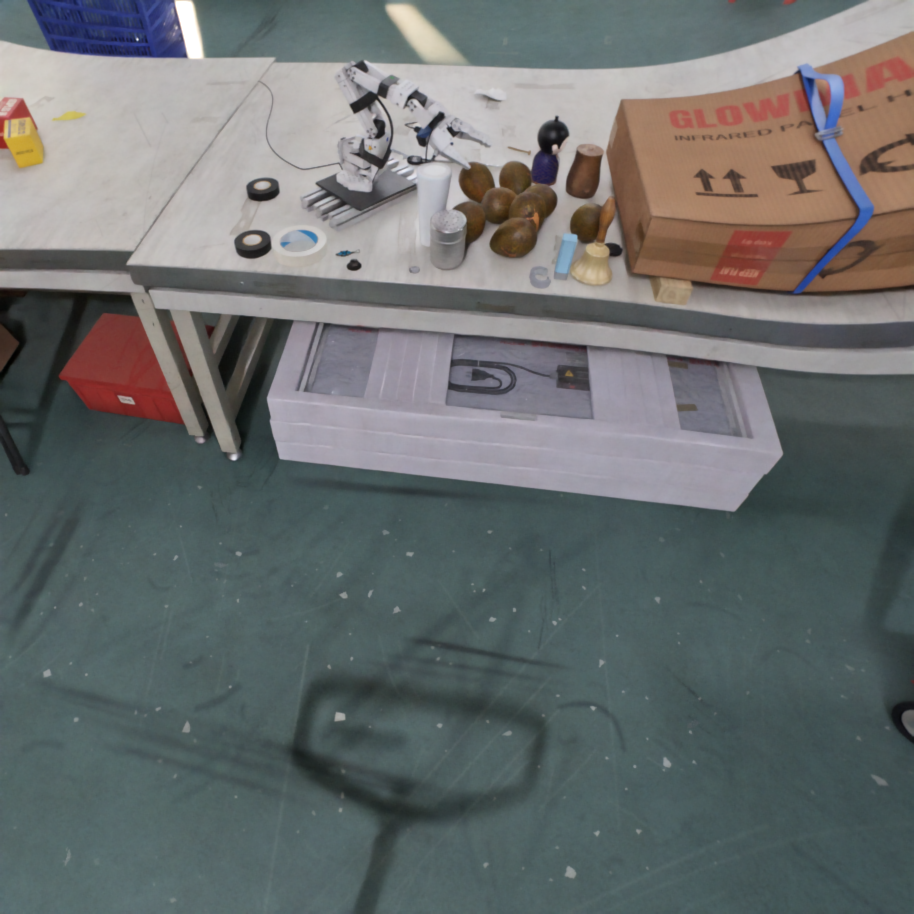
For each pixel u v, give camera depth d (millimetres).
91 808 1267
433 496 1700
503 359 1694
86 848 1219
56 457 1856
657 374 1571
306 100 1642
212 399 1586
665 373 1572
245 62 1865
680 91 1572
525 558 1572
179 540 1658
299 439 1709
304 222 1256
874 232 918
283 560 1604
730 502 1585
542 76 1689
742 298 1059
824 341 1037
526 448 1563
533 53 3649
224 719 1372
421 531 1635
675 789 1227
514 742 1311
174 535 1668
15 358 2144
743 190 983
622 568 1541
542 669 1402
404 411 1536
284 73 1784
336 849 1206
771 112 1116
